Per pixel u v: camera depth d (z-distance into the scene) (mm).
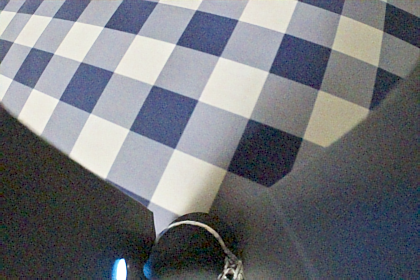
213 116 103
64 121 113
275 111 100
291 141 96
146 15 122
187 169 99
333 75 101
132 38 120
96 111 111
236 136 100
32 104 119
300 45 107
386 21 105
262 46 109
